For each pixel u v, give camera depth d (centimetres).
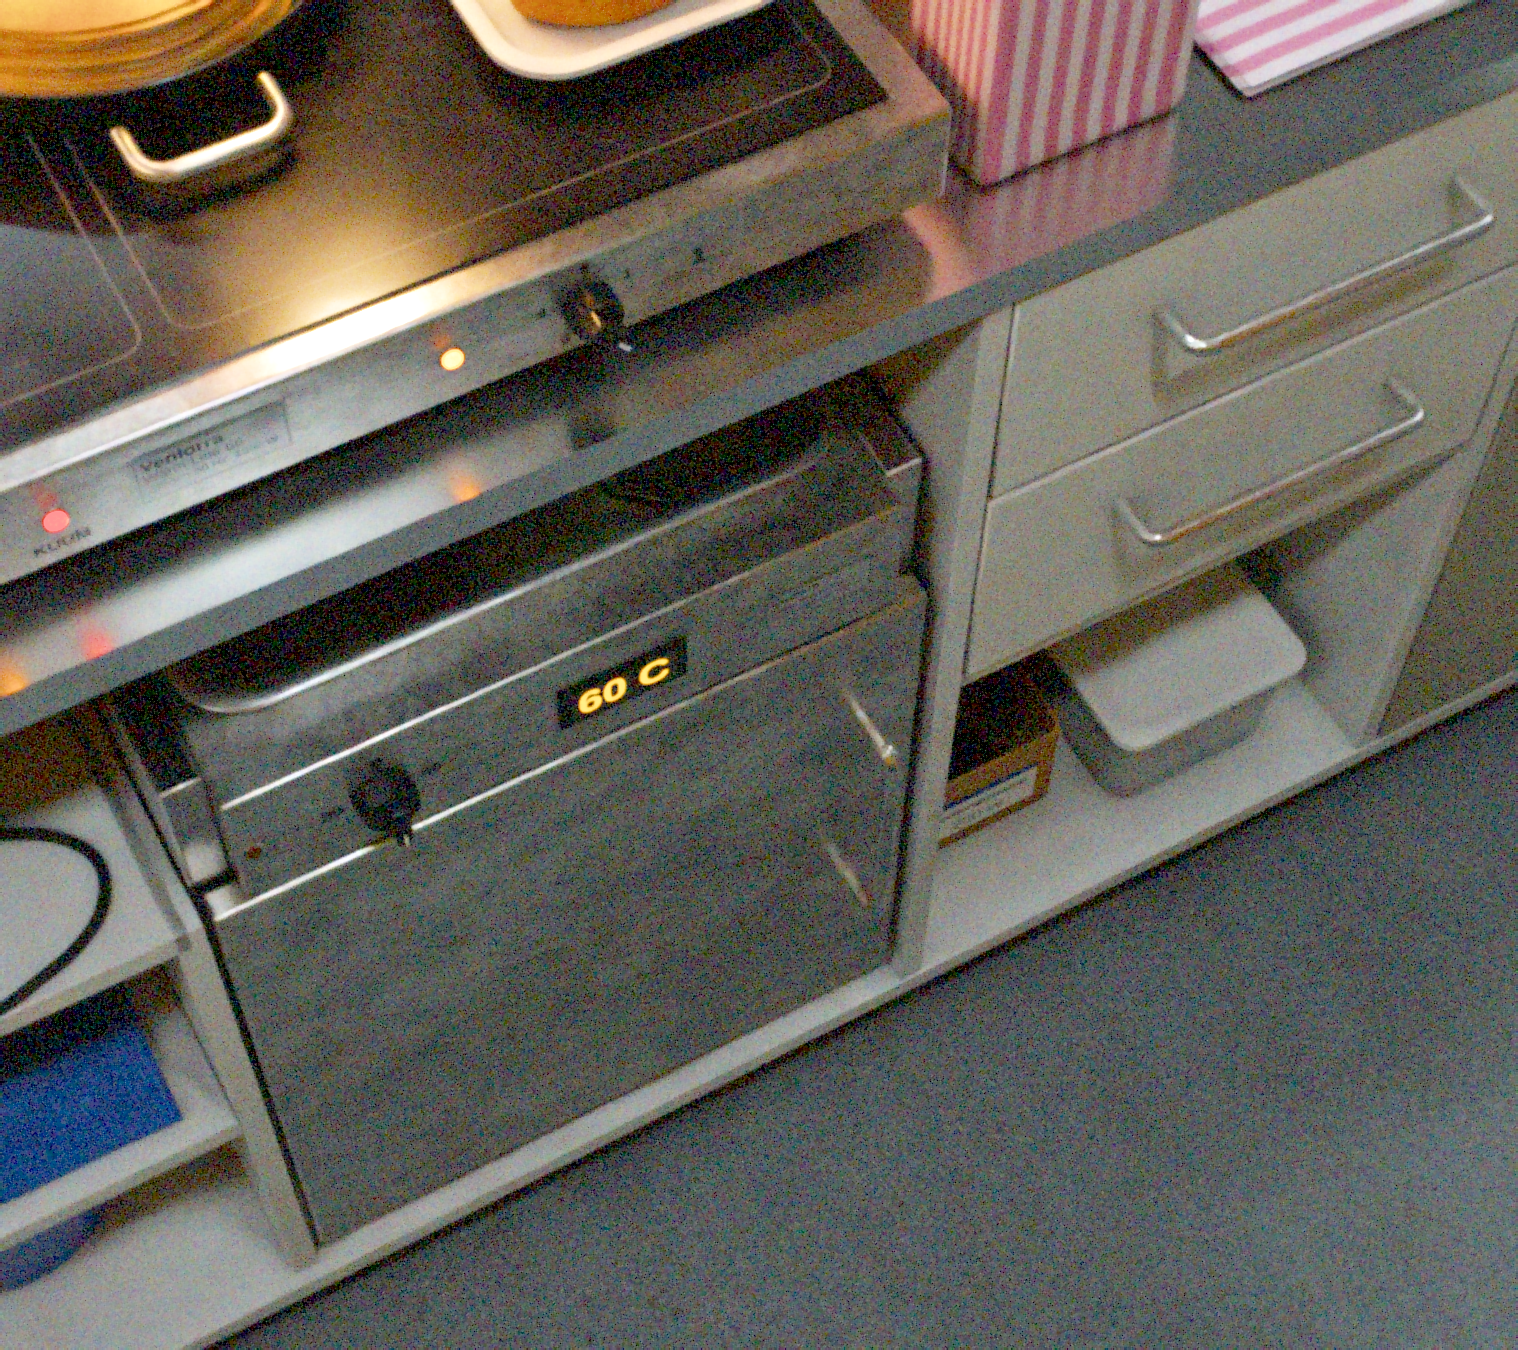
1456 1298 198.1
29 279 120.0
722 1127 204.6
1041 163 136.9
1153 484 158.9
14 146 124.5
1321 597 204.9
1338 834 219.8
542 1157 190.2
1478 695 214.1
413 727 139.4
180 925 143.8
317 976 154.1
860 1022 209.7
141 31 122.1
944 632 159.8
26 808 147.6
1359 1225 201.1
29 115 122.8
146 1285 184.6
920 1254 199.3
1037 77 131.1
